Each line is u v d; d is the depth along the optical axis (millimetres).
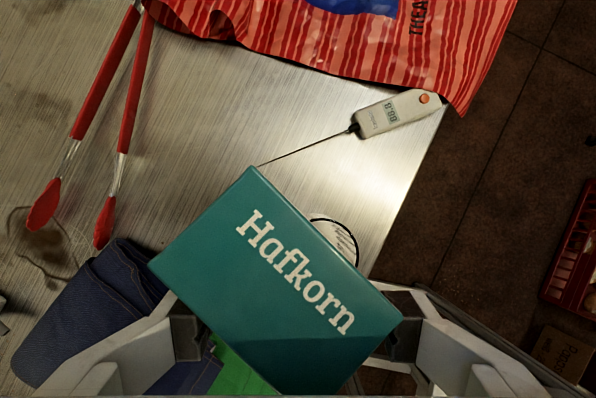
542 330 1257
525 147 1258
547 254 1261
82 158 320
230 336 74
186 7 297
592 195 1250
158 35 325
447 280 1240
